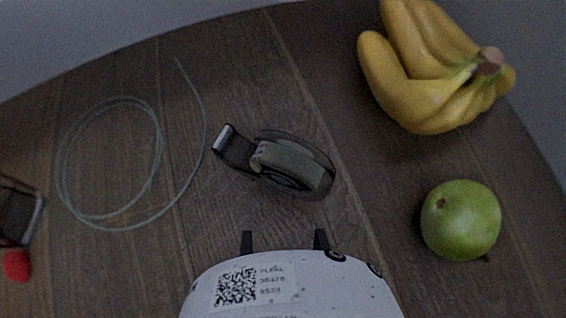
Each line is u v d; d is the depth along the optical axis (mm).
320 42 297
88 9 225
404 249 195
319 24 313
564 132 202
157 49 292
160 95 260
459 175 225
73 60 273
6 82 240
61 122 245
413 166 229
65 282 171
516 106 261
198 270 186
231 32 304
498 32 251
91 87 267
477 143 242
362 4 341
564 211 204
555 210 205
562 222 198
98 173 219
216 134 240
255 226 204
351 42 300
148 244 193
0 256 172
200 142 236
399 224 205
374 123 248
